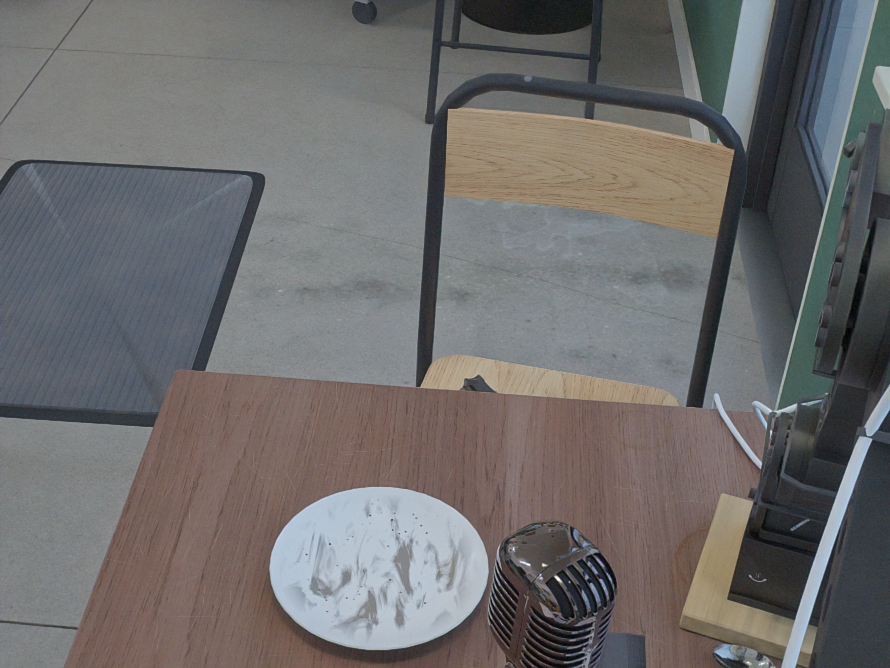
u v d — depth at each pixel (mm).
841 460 827
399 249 2727
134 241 2702
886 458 486
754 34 2687
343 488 1087
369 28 3624
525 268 2686
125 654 940
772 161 2814
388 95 3296
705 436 1156
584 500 1085
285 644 953
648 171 1535
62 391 2306
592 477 1108
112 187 2873
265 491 1081
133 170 2935
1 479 2133
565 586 752
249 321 2507
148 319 2486
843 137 1794
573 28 3656
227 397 1176
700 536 1056
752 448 1145
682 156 1508
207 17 3651
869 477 486
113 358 2386
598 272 2684
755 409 1008
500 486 1096
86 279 2586
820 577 466
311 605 970
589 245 2765
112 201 2826
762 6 2649
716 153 1490
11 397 2287
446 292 2607
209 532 1041
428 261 1641
